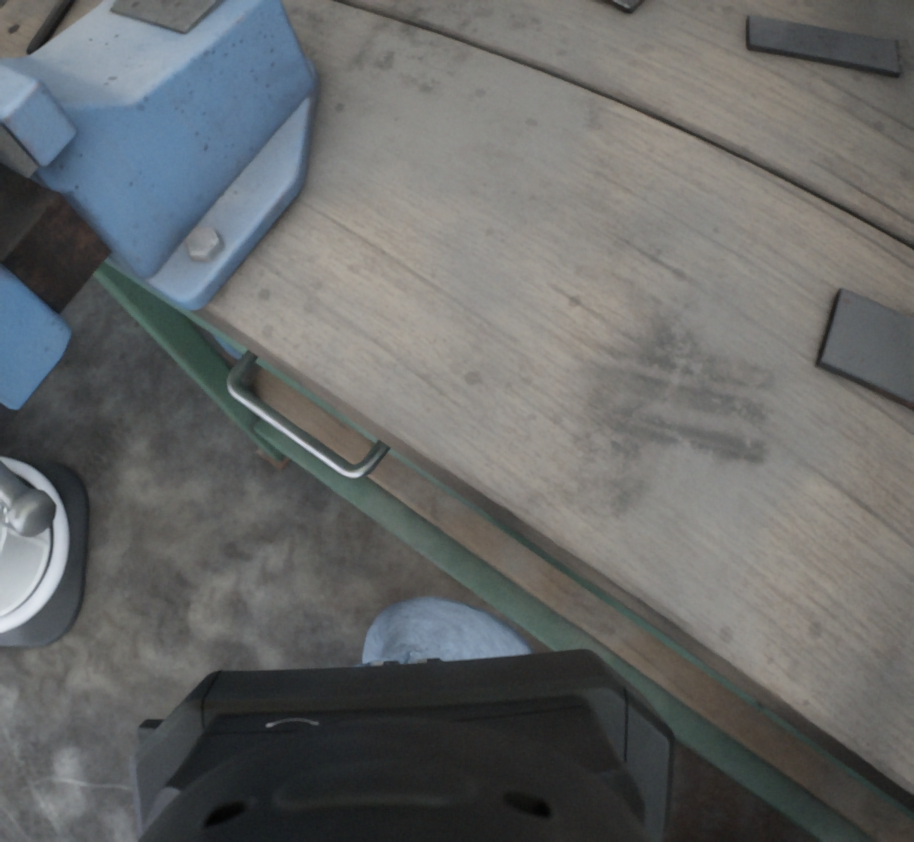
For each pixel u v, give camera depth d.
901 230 0.291
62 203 0.381
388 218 0.403
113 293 0.858
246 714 0.162
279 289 0.410
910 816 0.309
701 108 0.357
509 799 0.081
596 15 0.404
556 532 0.311
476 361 0.355
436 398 0.355
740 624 0.265
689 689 0.791
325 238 0.412
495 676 0.159
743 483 0.286
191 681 1.215
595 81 0.387
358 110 0.439
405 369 0.367
